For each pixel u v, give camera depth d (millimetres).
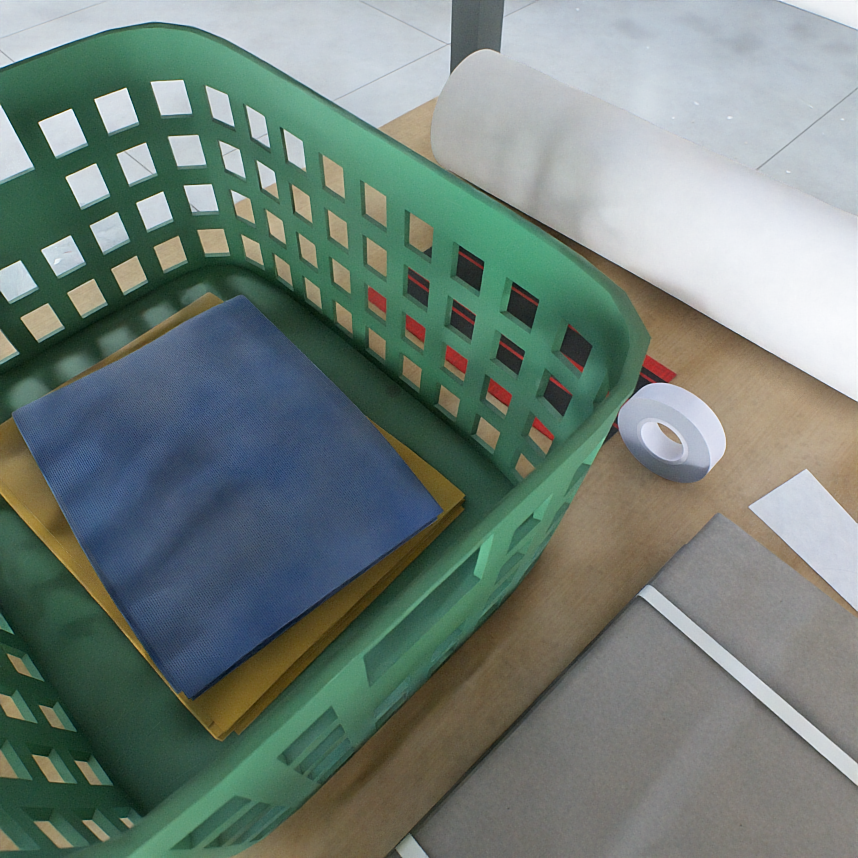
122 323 579
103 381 507
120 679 411
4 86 441
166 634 398
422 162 380
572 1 1362
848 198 1004
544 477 264
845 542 467
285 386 500
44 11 1332
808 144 1083
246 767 221
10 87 443
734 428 522
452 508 472
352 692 262
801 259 484
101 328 576
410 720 401
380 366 547
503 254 372
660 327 582
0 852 222
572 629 433
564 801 331
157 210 983
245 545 429
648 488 492
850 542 467
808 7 626
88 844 284
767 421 526
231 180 550
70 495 449
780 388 545
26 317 587
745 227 501
